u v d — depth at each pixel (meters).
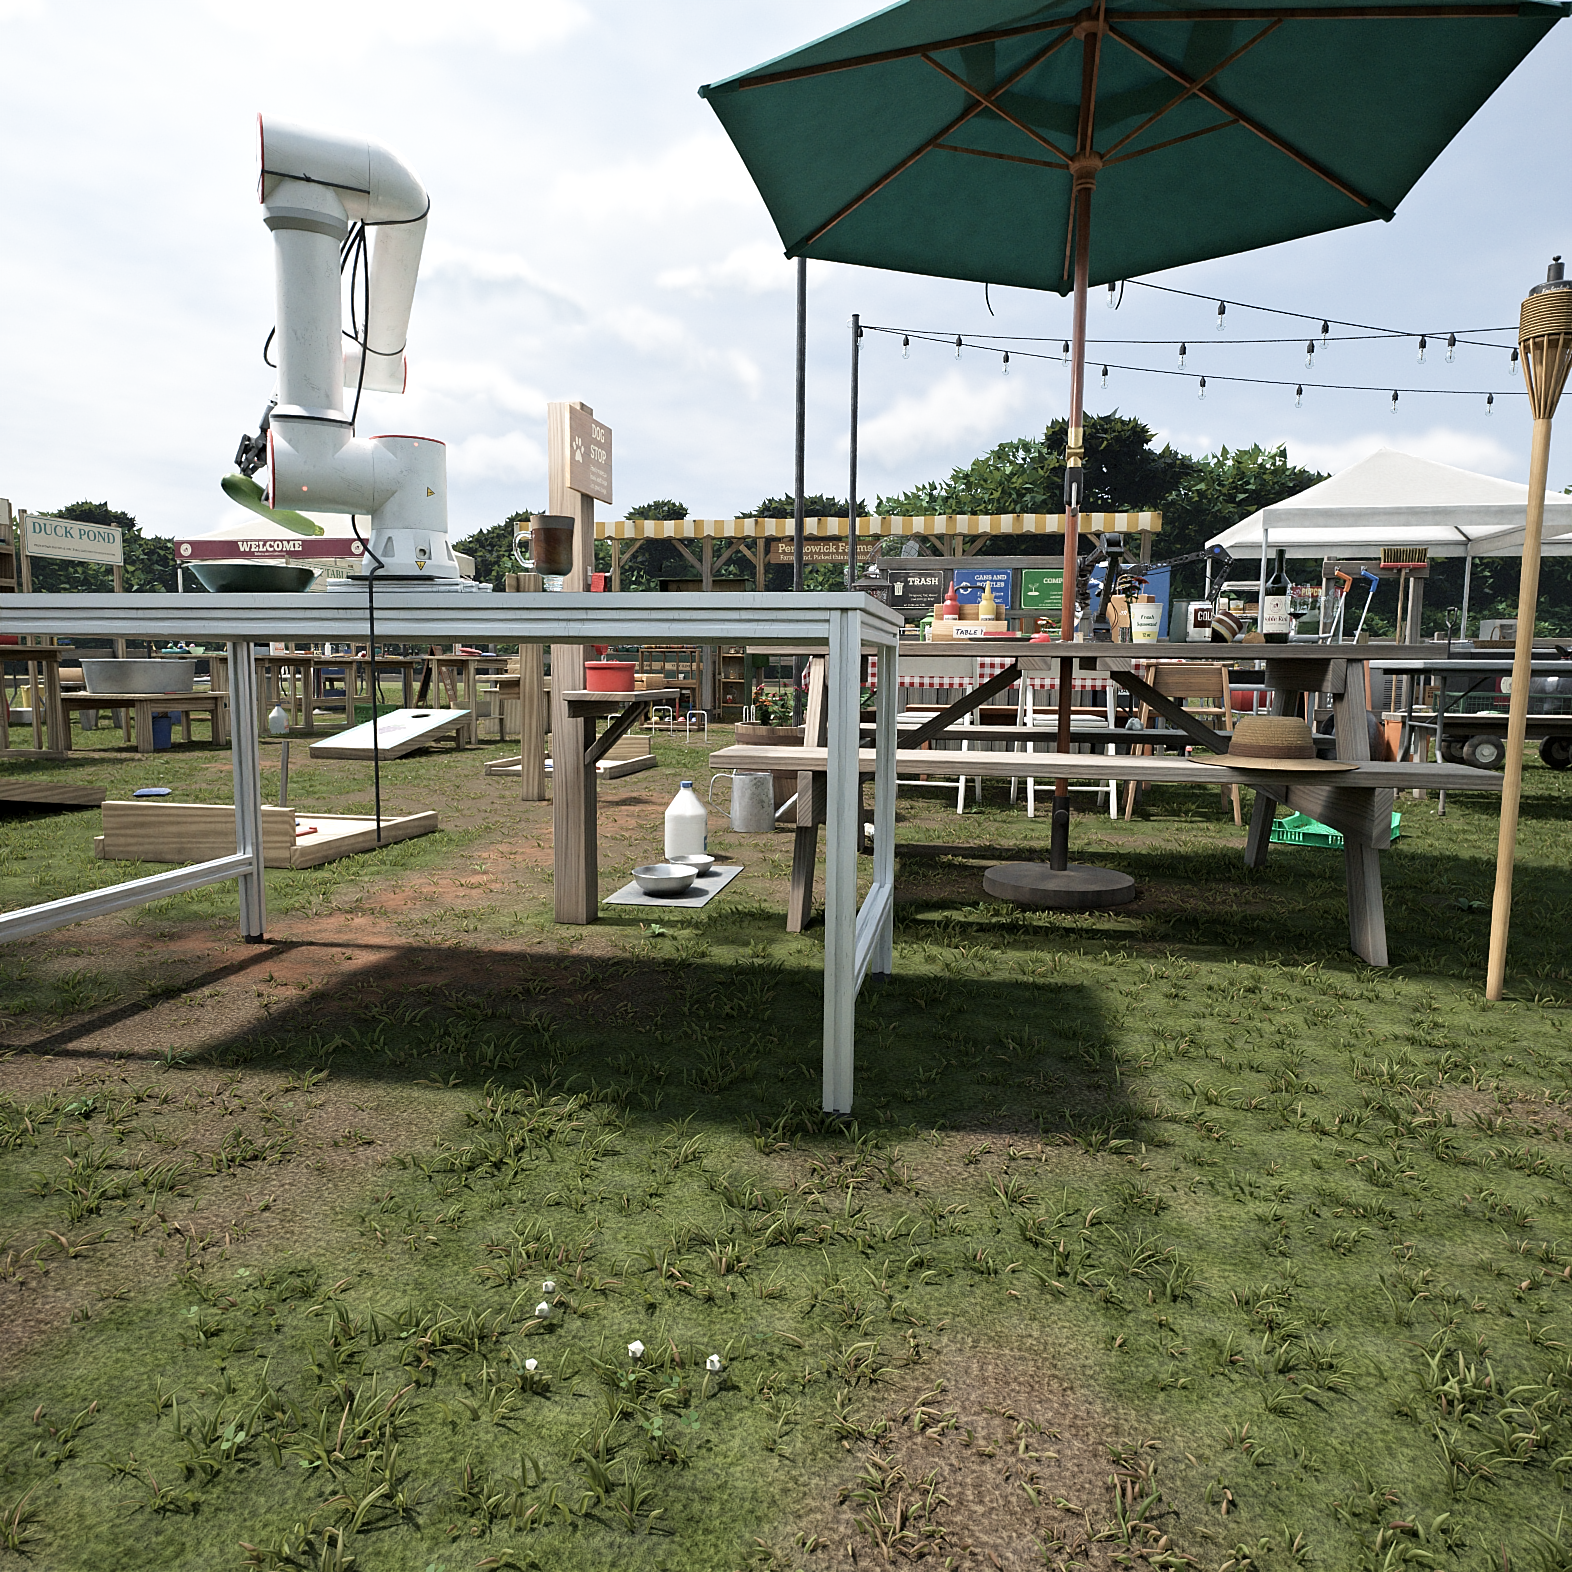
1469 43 2.612
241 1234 1.321
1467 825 4.876
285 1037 2.008
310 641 2.547
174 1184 1.445
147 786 5.860
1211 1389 1.055
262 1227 1.338
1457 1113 1.716
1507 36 2.543
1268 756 2.528
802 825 2.718
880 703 2.327
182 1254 1.276
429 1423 0.998
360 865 3.647
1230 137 3.363
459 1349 1.101
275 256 1.559
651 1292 1.208
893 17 2.512
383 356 1.882
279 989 2.298
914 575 8.529
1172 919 2.982
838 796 1.603
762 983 2.374
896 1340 1.127
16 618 1.817
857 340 6.461
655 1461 0.953
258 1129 1.616
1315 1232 1.350
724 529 11.934
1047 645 2.945
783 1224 1.357
